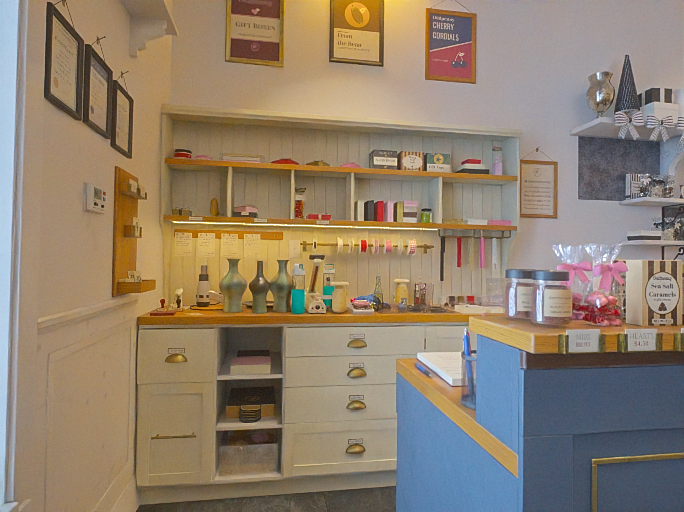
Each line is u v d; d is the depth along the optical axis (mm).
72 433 1393
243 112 2460
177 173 2609
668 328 661
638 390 643
